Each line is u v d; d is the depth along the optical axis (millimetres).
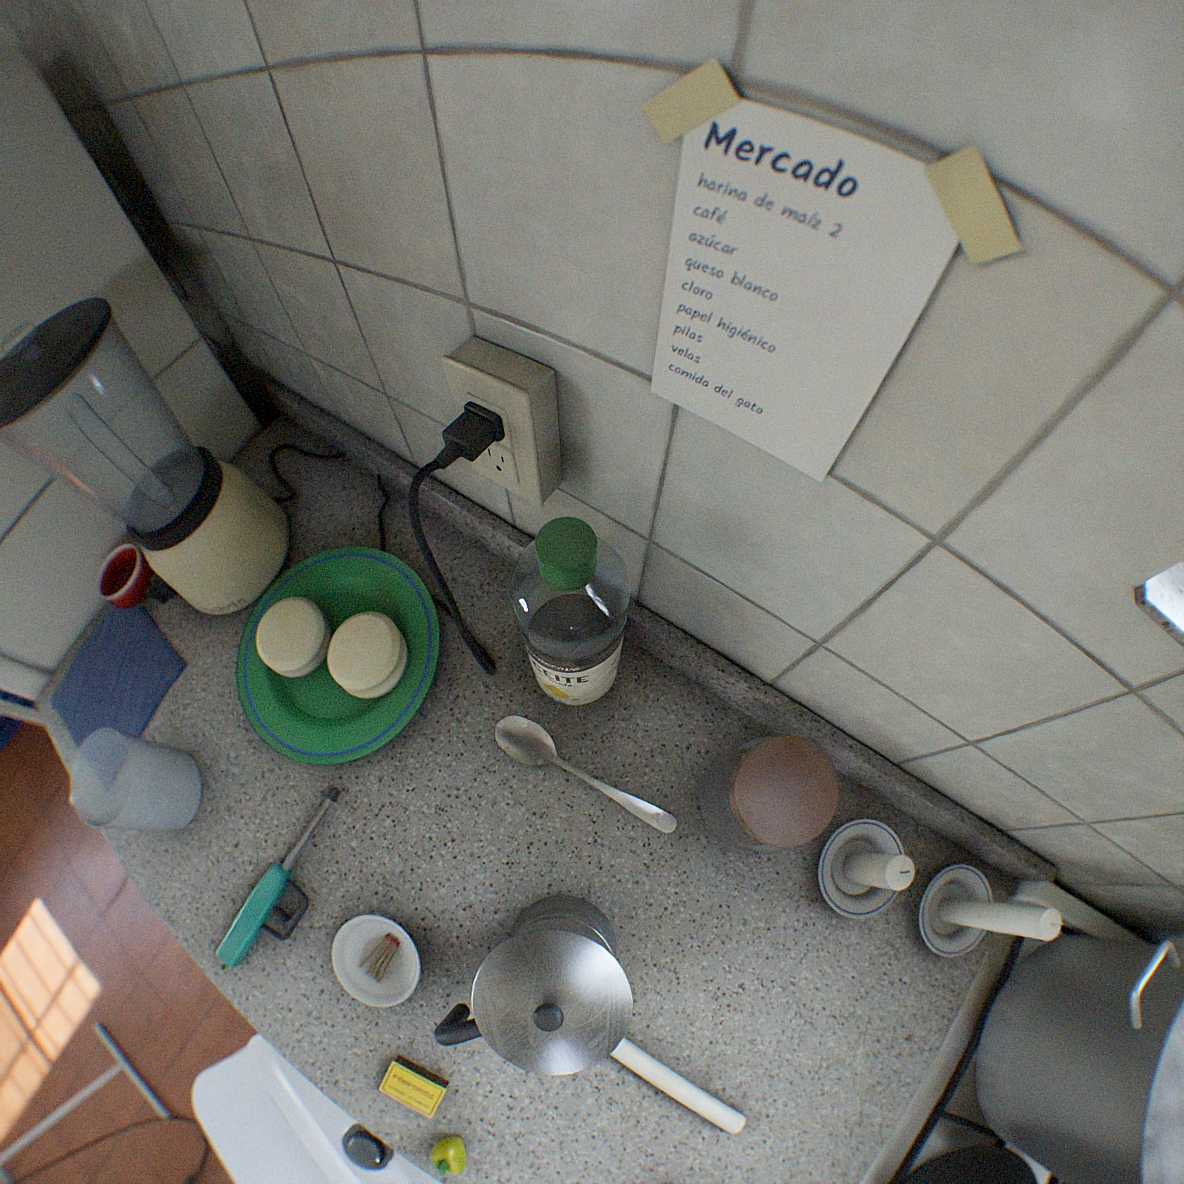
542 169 175
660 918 418
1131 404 111
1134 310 92
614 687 510
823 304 161
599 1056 242
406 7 124
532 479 348
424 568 558
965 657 262
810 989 387
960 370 149
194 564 434
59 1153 641
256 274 387
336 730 464
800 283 159
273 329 472
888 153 104
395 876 423
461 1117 325
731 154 131
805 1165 304
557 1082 347
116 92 232
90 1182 625
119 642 498
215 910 387
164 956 981
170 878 393
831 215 131
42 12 175
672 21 101
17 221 233
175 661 493
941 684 296
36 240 257
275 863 416
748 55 102
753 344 194
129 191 377
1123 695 193
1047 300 109
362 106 178
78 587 481
